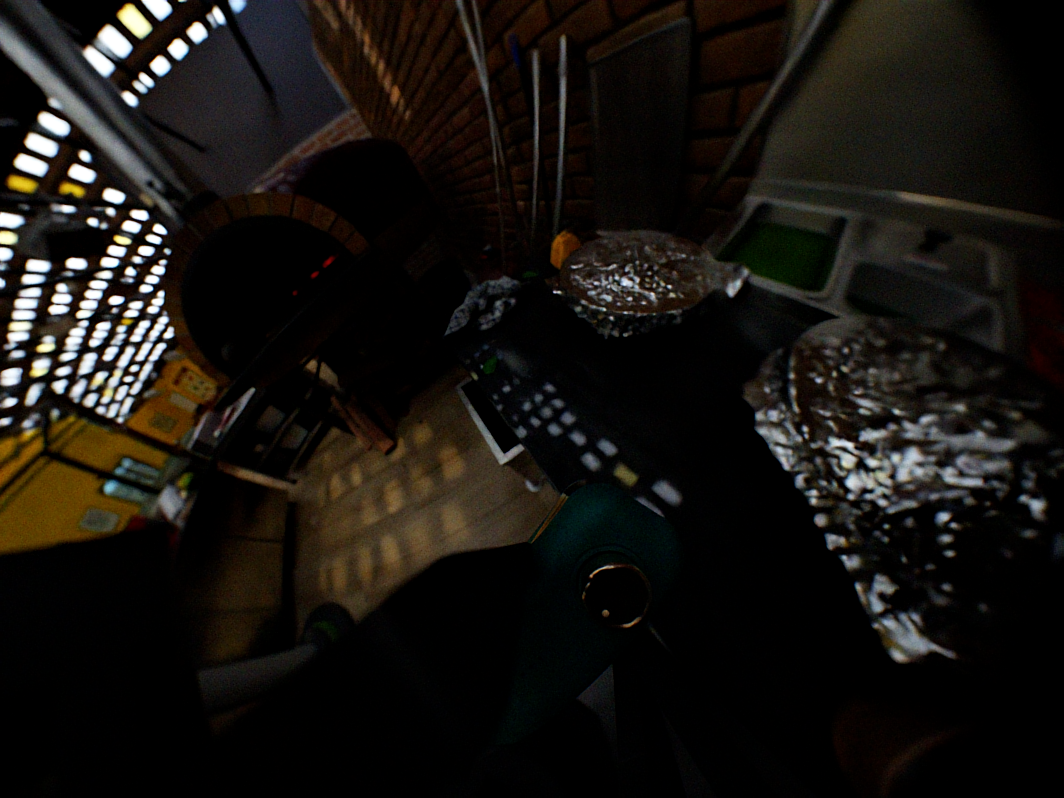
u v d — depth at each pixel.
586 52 0.303
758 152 0.172
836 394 0.060
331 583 0.980
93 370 1.969
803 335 0.090
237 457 1.448
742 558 0.088
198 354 0.684
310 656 0.583
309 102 1.509
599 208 0.598
